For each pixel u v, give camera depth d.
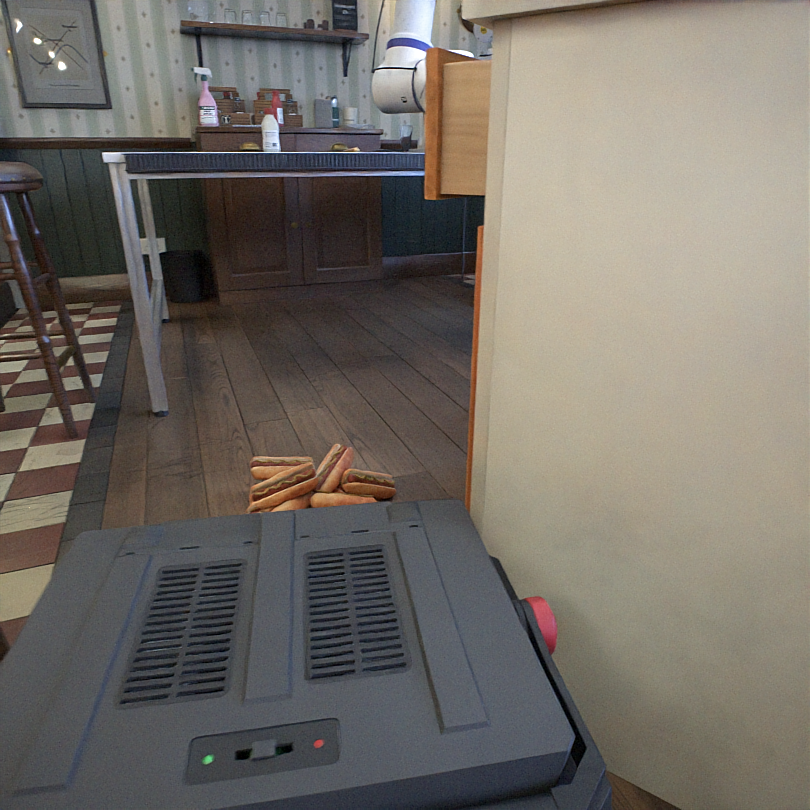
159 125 3.139
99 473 1.497
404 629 0.384
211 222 3.049
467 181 0.642
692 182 0.490
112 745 0.304
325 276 3.387
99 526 1.279
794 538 0.537
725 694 0.629
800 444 0.509
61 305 1.764
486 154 0.620
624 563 0.648
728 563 0.580
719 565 0.586
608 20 0.486
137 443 1.657
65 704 0.323
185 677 0.346
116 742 0.306
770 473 0.531
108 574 0.432
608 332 0.574
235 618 0.392
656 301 0.539
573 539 0.675
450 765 0.295
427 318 2.973
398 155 1.755
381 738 0.309
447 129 0.635
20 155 2.955
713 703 0.641
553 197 0.561
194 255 3.225
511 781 0.305
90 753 0.299
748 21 0.434
